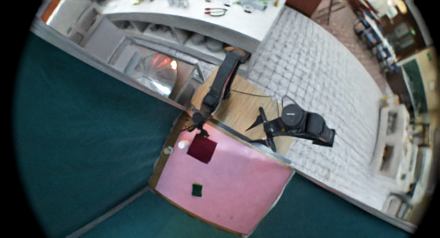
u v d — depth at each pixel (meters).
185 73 0.752
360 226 0.130
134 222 0.370
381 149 1.315
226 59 0.475
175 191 0.706
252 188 0.713
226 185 0.715
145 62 0.658
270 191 0.710
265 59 1.695
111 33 1.809
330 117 1.619
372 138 1.581
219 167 0.726
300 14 1.834
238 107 0.836
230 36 0.900
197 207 0.697
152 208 0.551
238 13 0.786
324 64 1.710
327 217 0.288
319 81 1.674
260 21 0.779
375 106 1.656
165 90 0.648
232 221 0.687
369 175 1.493
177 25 0.995
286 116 0.320
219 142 0.741
